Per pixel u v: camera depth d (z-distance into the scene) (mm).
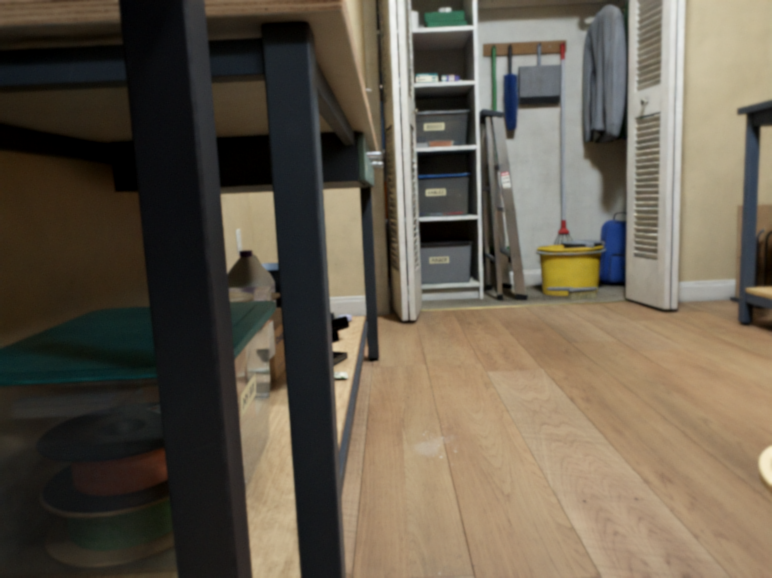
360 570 981
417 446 1459
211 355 379
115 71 517
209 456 389
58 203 1284
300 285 538
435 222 3853
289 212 529
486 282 3895
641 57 2943
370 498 1216
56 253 1268
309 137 520
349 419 1230
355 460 1397
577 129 3769
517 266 3342
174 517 395
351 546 1051
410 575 962
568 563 975
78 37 525
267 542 761
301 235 532
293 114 517
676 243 2817
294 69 512
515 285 3352
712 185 3050
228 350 403
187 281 372
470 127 3561
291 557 727
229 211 2658
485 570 966
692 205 3065
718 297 3119
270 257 3102
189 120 358
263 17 493
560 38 3691
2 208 1098
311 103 516
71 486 773
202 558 399
